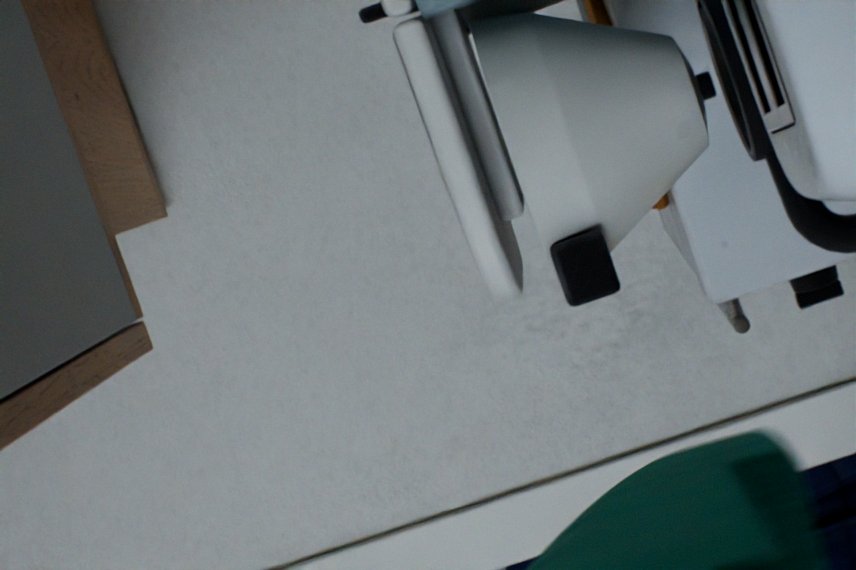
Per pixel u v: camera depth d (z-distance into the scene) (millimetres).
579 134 925
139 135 1752
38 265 952
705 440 1734
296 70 1736
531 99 924
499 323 1750
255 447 1777
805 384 1738
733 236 1190
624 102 936
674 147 953
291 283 1758
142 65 1745
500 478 1766
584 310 1744
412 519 1775
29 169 992
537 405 1756
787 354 1736
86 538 1798
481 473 1766
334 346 1762
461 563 1761
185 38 1739
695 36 1178
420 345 1757
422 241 1746
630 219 964
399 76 1731
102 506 1793
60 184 1040
